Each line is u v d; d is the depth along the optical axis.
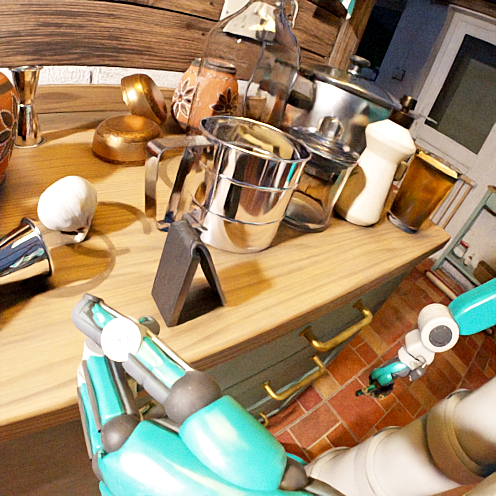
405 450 0.293
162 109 0.406
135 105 0.372
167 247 0.177
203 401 0.062
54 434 0.212
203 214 0.249
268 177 0.219
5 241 0.151
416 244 0.394
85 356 0.078
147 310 0.194
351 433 1.030
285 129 0.433
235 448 0.054
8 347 0.141
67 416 0.141
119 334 0.069
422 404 1.202
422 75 2.080
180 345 0.181
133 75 0.373
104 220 0.252
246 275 0.248
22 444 0.194
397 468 0.293
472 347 1.616
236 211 0.237
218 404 0.062
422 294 1.924
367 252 0.333
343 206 0.369
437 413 0.274
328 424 1.043
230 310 0.214
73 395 0.136
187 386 0.063
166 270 0.180
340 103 0.369
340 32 0.639
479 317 0.335
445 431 0.245
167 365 0.068
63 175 0.289
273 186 0.226
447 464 0.230
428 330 0.368
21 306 0.164
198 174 0.237
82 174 0.300
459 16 1.690
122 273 0.212
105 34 0.401
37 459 0.231
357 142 0.396
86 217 0.216
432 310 0.388
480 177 1.985
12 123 0.202
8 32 0.308
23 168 0.280
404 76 2.196
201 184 0.238
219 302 0.217
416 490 0.267
